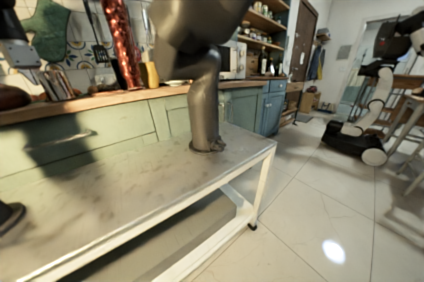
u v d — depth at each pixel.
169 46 0.199
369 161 1.197
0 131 0.248
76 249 0.160
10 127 0.257
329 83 2.991
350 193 0.916
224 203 0.591
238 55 0.849
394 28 0.868
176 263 0.449
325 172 1.156
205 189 0.294
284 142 1.739
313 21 2.159
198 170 0.326
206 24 0.183
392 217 0.708
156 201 0.242
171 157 0.382
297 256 0.599
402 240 0.588
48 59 0.516
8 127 0.255
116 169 0.334
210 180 0.293
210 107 0.338
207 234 0.508
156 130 0.524
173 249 0.418
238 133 0.523
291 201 0.907
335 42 2.612
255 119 0.970
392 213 0.731
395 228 0.648
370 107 1.173
